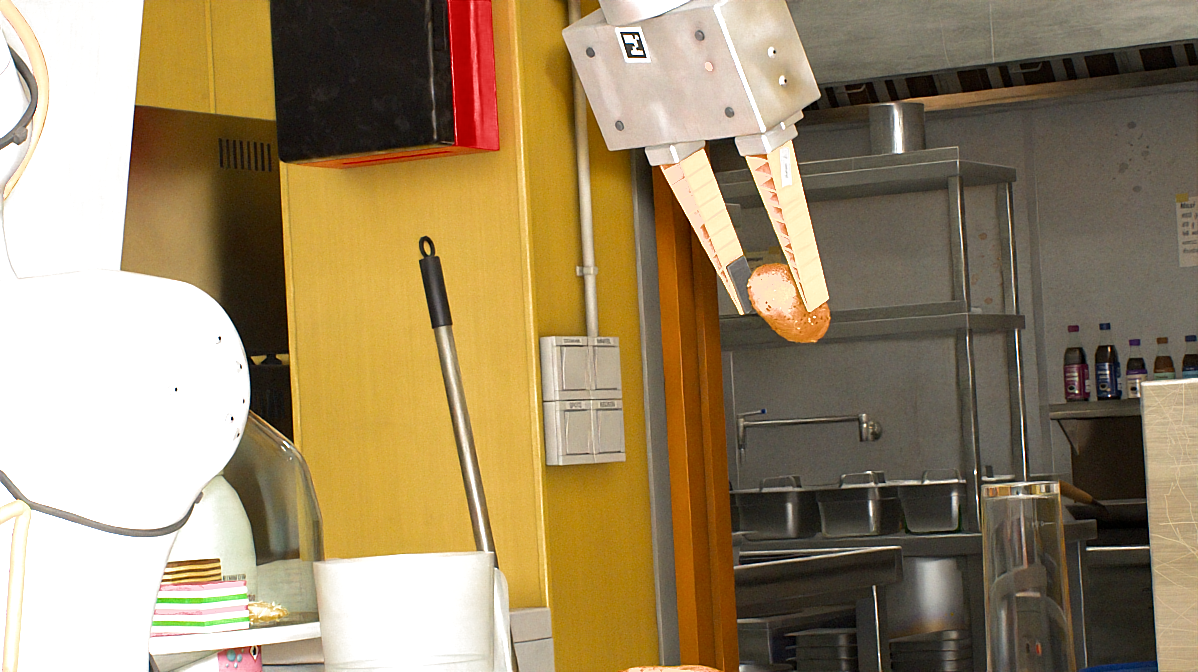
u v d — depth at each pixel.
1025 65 8.440
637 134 1.810
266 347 4.259
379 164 4.119
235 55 4.618
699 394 4.269
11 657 1.338
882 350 8.904
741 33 1.721
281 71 4.020
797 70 1.747
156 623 2.024
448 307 3.891
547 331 4.043
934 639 6.414
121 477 1.336
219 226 4.184
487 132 4.003
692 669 2.307
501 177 4.026
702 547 4.247
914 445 8.852
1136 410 8.228
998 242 8.725
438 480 4.074
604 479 4.146
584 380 4.063
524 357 4.007
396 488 4.107
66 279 1.367
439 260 3.900
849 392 8.956
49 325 1.342
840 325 6.104
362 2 3.956
